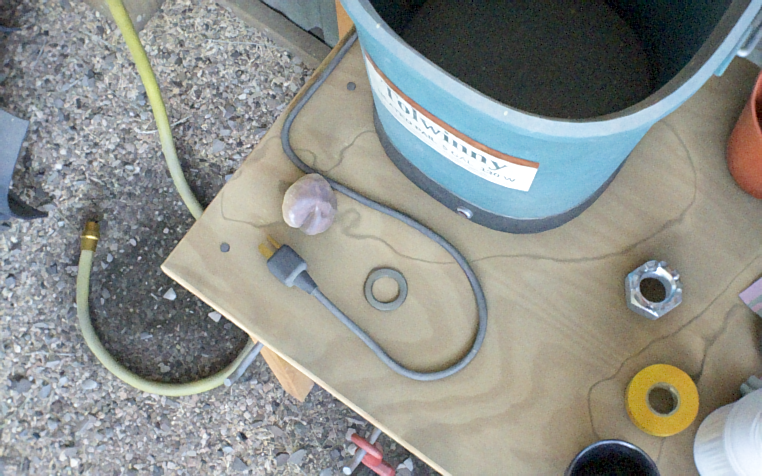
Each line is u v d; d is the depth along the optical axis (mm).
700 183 1084
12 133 1767
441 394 1033
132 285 1948
